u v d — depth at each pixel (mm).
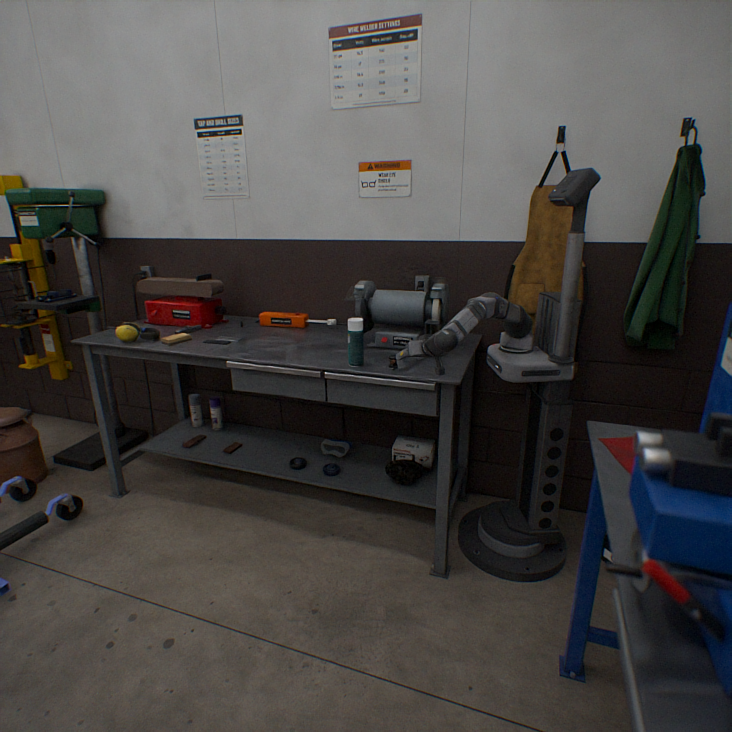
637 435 801
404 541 2254
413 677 1608
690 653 681
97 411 2493
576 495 2416
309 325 2556
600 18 1810
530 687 1568
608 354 2163
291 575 2060
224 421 3084
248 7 2245
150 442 2796
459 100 2059
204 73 2418
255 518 2439
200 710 1516
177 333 2382
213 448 2714
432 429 2583
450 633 1770
